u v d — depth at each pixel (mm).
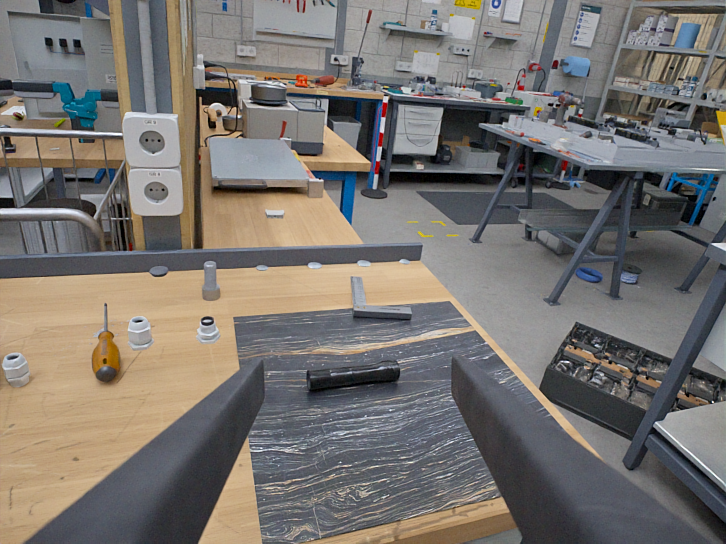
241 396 132
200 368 636
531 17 4996
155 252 844
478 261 3289
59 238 1633
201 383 609
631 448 1686
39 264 790
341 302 833
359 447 539
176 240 879
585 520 70
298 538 433
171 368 629
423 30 4535
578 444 93
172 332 701
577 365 2042
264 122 1870
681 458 1534
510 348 2354
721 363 1422
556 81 5438
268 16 4232
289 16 4284
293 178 1329
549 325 2598
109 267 829
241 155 1501
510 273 3165
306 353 687
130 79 738
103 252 822
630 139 2806
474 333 784
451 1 4672
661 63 5764
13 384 564
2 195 2853
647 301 3002
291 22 4311
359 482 496
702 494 1441
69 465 478
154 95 745
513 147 4872
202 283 841
